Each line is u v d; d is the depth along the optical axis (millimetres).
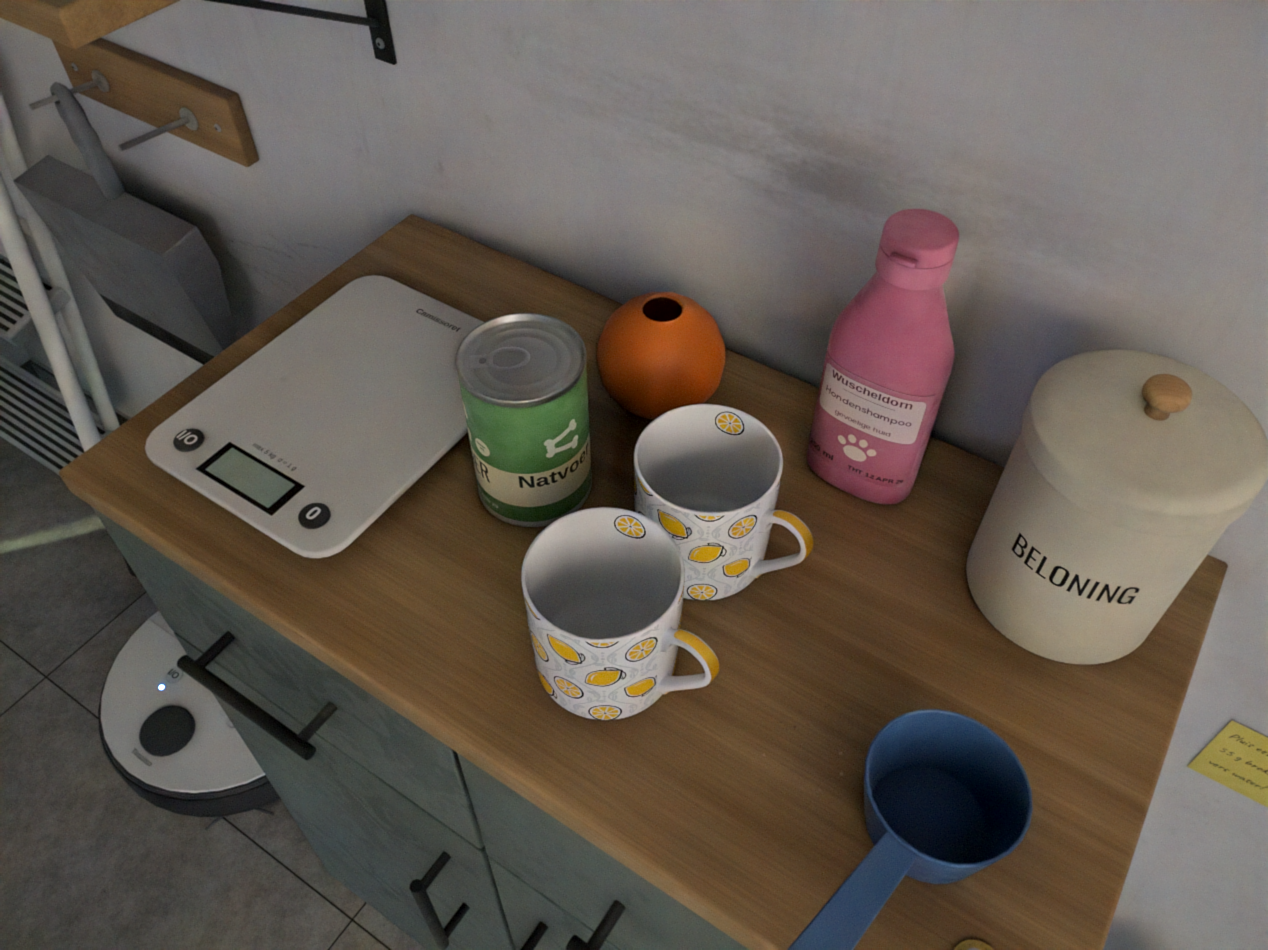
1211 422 474
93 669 1456
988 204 562
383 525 619
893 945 458
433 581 591
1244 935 863
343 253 977
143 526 619
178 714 1304
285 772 917
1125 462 460
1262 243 493
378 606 580
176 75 920
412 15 719
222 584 594
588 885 579
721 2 575
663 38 612
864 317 541
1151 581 491
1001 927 463
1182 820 811
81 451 1423
